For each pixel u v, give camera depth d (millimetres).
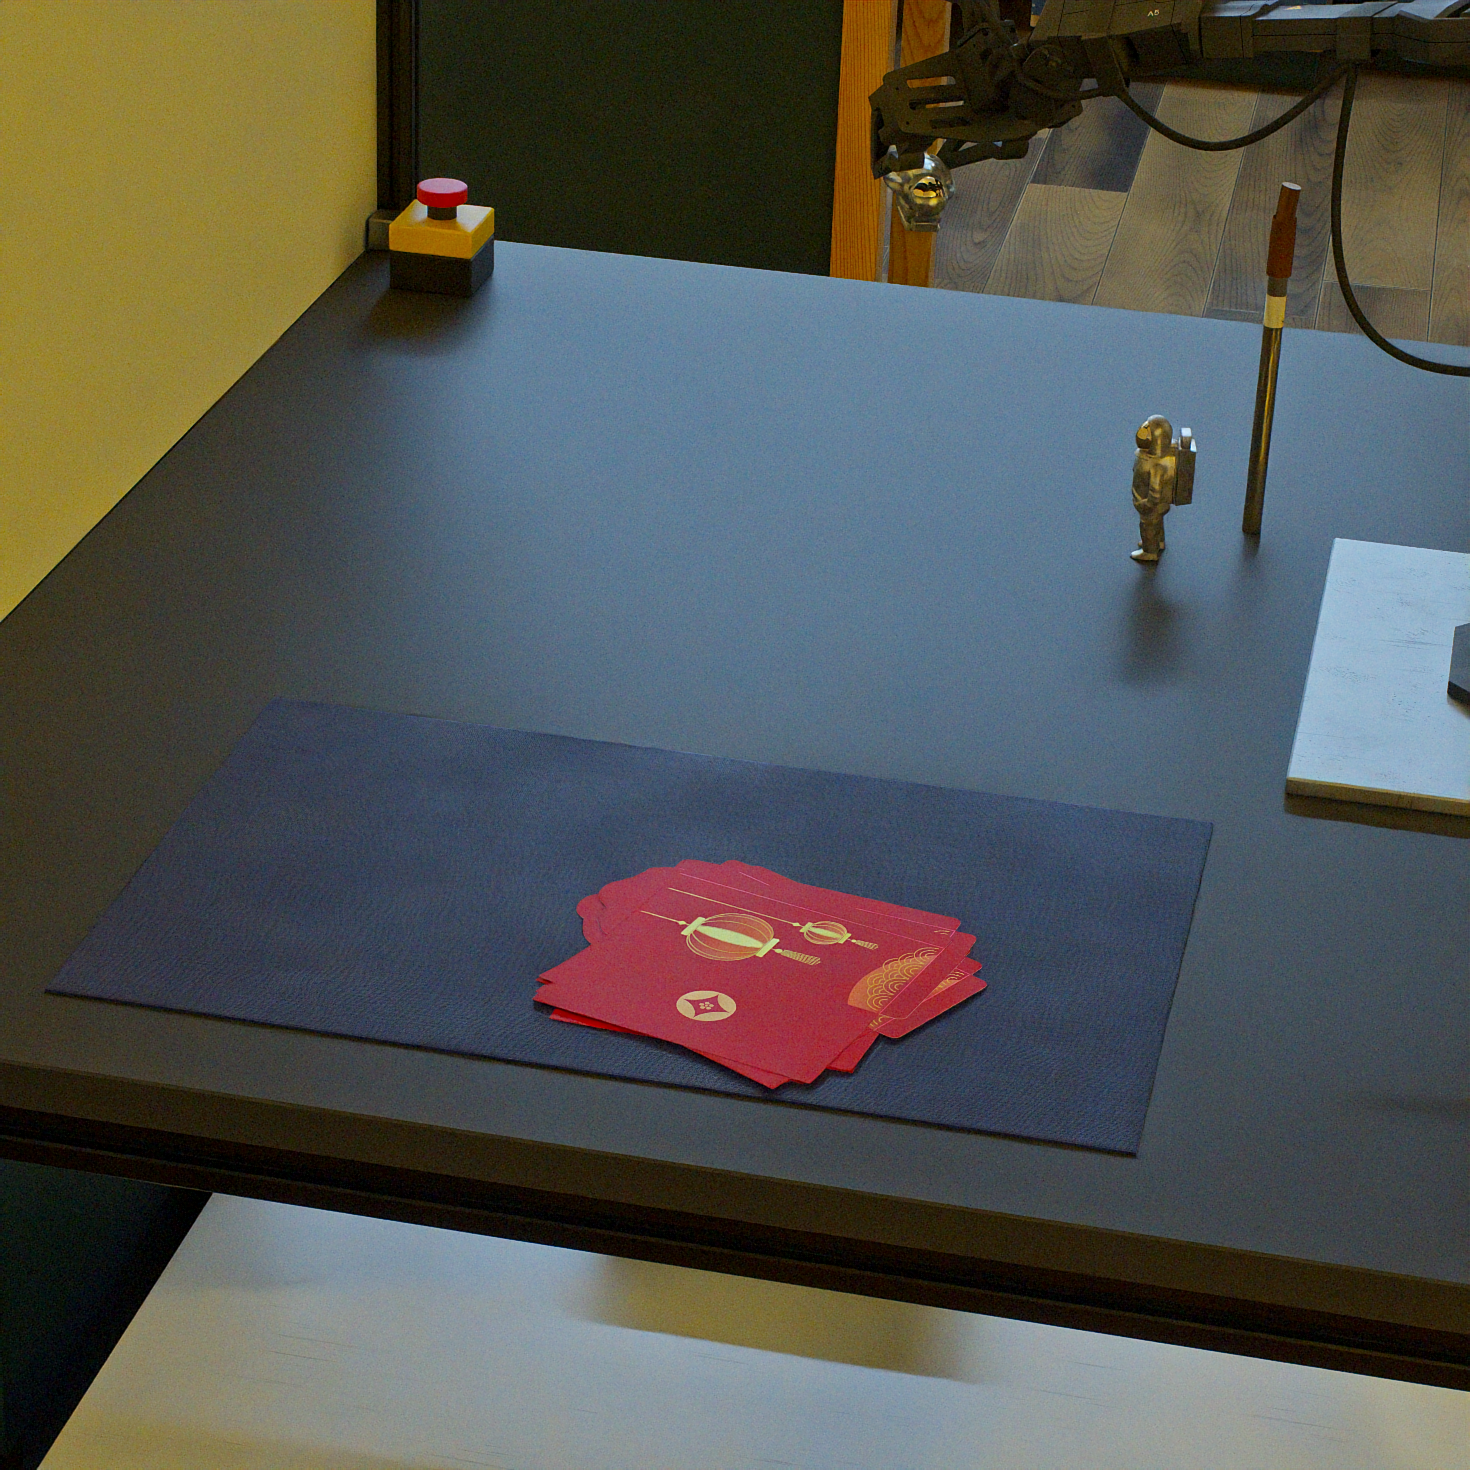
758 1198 1844
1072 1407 2615
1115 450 2725
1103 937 2066
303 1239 2765
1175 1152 1873
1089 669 2384
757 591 2474
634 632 2408
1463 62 2211
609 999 1979
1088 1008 1995
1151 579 2517
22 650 2349
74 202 2415
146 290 2567
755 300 2987
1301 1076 1944
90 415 2493
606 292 2990
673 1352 2655
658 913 2066
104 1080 1901
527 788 2201
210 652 2357
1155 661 2399
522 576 2481
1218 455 2724
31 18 2305
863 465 2680
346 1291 2707
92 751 2226
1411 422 2799
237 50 2687
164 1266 3115
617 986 1992
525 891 2088
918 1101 1904
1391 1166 1869
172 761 2219
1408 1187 1852
